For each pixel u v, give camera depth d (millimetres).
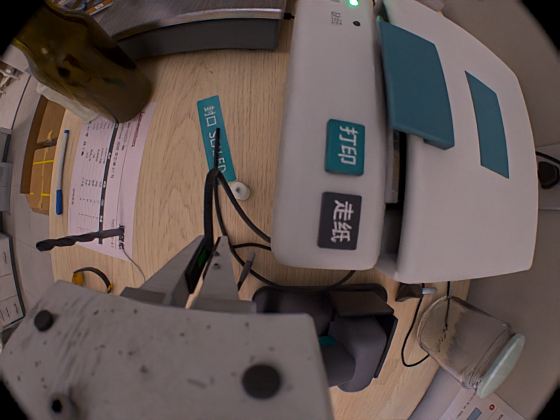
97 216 218
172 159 221
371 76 80
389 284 241
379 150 82
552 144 97
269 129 224
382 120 82
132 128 215
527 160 76
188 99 217
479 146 73
